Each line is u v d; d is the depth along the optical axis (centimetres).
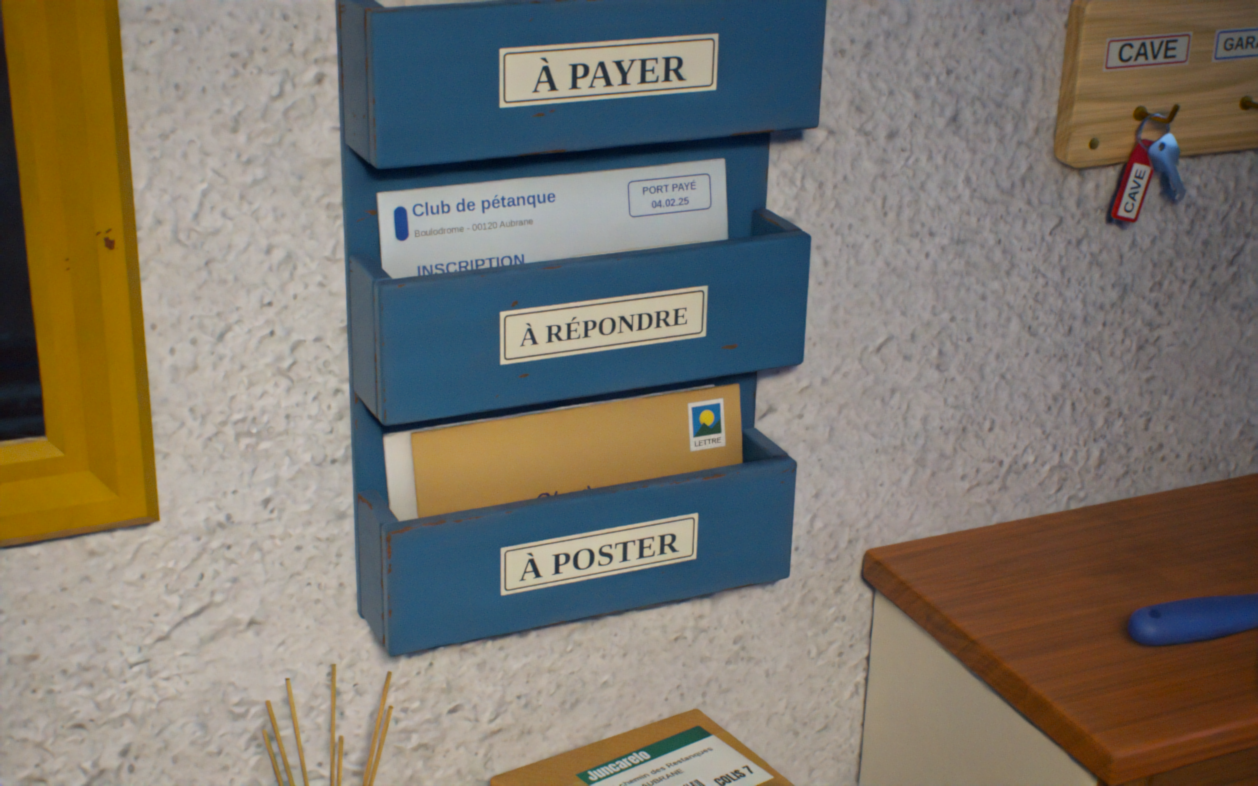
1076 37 124.4
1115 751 110.0
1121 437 141.2
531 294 108.3
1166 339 139.5
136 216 104.3
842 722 140.2
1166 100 128.8
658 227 115.7
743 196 118.6
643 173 114.6
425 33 100.0
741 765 121.6
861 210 124.1
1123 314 136.9
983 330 132.0
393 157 101.8
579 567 116.6
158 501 111.1
